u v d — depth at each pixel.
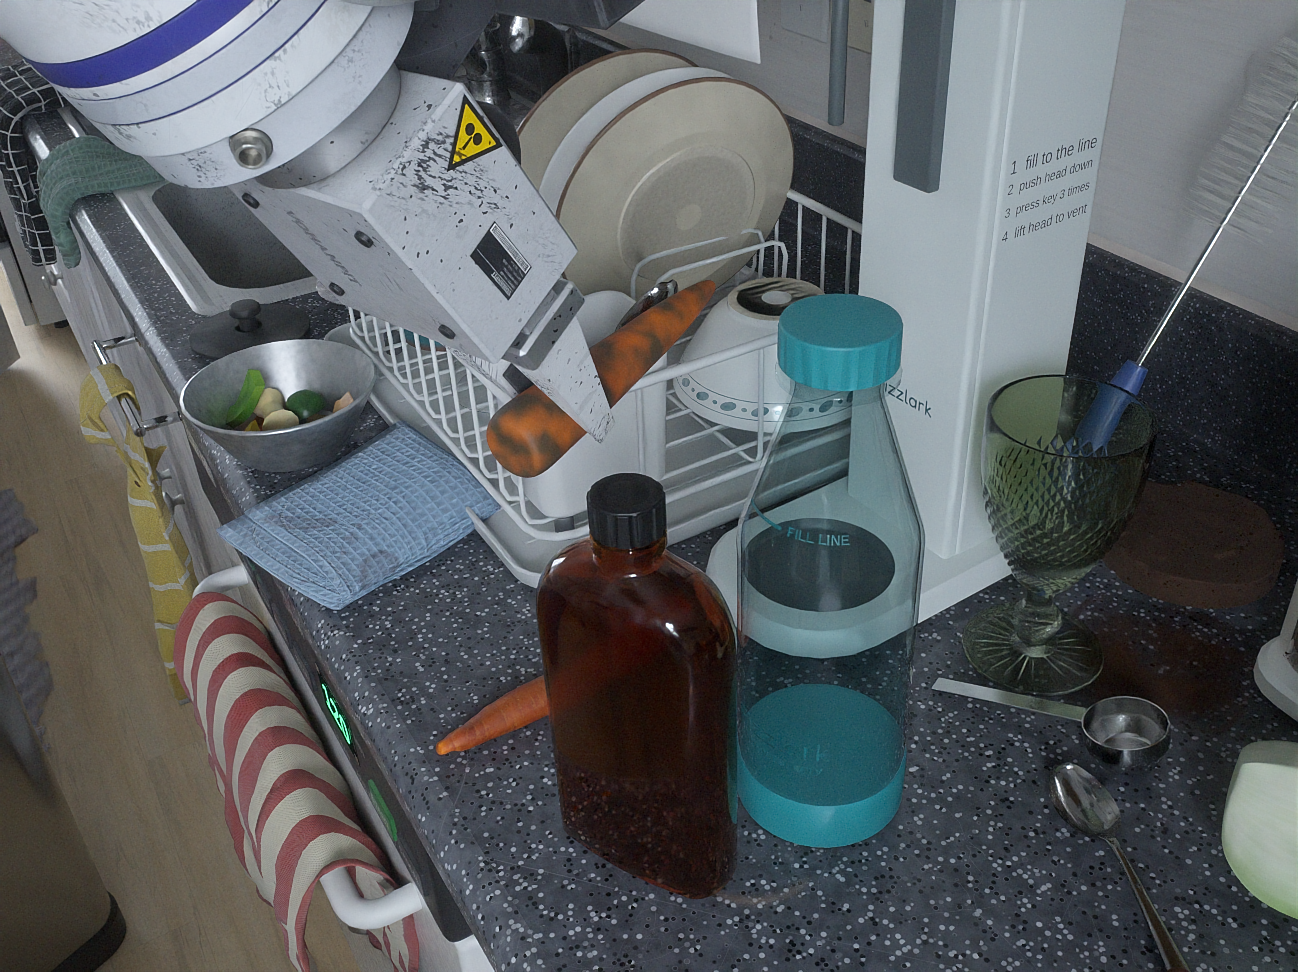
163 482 1.940
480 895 0.603
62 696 2.063
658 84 0.912
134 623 2.212
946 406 0.712
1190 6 0.824
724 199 0.960
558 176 0.924
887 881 0.597
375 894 0.962
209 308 1.146
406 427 0.917
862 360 0.482
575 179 0.896
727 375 0.888
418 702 0.712
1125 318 0.930
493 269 0.400
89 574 2.336
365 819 0.949
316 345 0.977
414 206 0.368
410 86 0.376
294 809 0.877
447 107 0.365
